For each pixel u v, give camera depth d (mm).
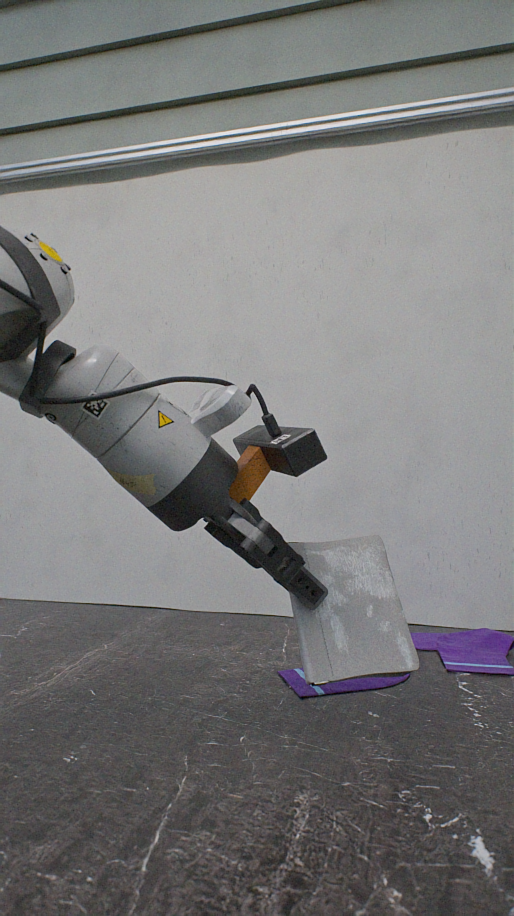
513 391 770
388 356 813
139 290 911
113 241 924
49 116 1071
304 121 818
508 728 478
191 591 877
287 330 847
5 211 971
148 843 331
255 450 454
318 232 835
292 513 840
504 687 567
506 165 777
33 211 957
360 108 937
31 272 352
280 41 973
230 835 338
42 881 301
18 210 964
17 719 495
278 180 855
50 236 950
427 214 800
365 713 507
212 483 417
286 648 690
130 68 1041
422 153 803
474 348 781
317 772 409
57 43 1071
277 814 359
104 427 394
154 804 370
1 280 315
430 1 917
